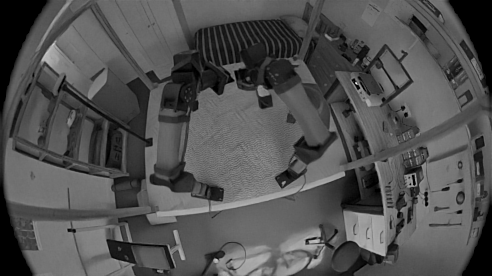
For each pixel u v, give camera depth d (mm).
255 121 871
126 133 1715
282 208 1538
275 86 347
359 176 1430
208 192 650
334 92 1512
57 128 607
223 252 1383
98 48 1071
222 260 1367
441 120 394
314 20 638
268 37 1574
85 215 250
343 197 1547
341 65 1204
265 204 1554
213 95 926
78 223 701
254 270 1329
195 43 1613
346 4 908
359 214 1137
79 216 219
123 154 1610
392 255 538
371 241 899
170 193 755
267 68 316
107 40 1076
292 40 1559
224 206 743
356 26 999
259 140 838
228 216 1519
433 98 435
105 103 1267
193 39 1823
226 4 1491
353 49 1217
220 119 876
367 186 1376
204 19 1670
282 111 890
